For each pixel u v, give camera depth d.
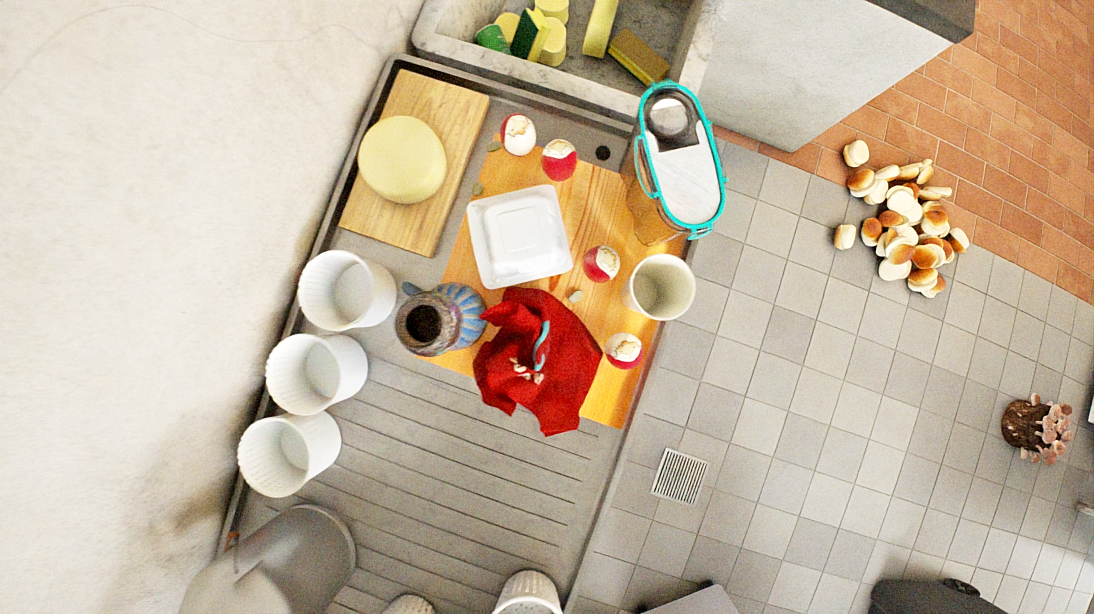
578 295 0.610
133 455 0.397
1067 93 1.513
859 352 1.469
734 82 1.242
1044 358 1.462
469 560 0.606
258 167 0.453
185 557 0.519
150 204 0.339
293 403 0.540
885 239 1.410
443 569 0.605
